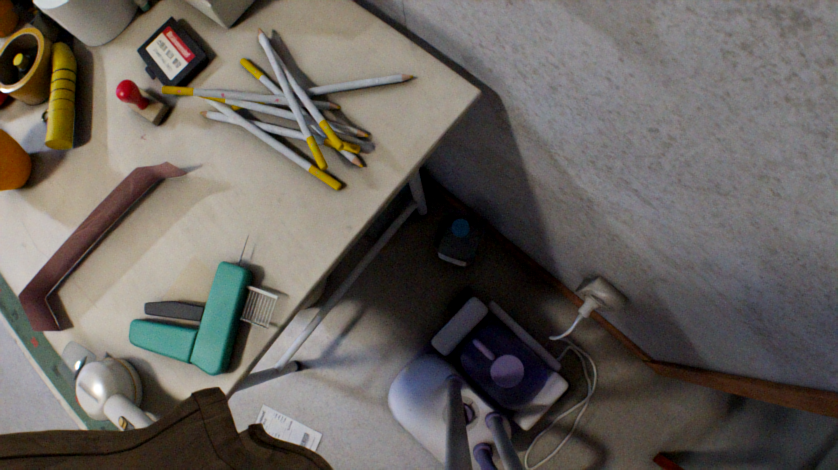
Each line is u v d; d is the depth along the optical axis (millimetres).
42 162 514
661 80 332
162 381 476
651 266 656
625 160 472
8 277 492
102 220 481
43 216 504
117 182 509
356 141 513
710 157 363
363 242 1245
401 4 516
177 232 500
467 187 1031
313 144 481
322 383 1194
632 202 538
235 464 286
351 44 530
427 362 1027
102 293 490
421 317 1218
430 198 1261
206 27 537
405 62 526
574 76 412
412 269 1235
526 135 595
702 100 316
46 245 498
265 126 504
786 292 429
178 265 495
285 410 1184
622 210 576
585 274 944
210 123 518
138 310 487
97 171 511
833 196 280
